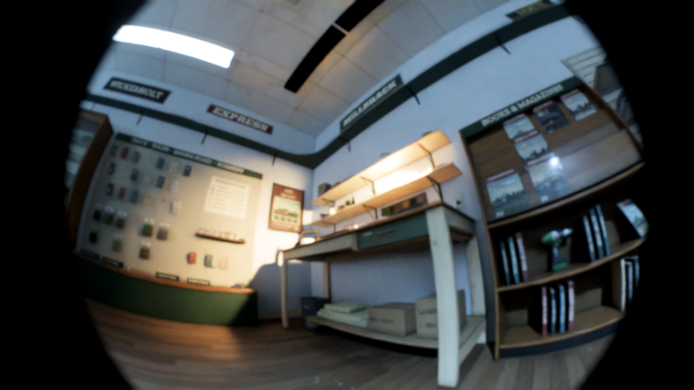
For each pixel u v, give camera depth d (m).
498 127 1.176
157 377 0.287
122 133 1.165
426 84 1.768
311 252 1.608
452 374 0.555
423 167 1.681
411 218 0.972
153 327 0.762
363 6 1.379
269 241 2.438
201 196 1.932
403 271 1.594
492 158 1.076
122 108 1.128
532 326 0.683
